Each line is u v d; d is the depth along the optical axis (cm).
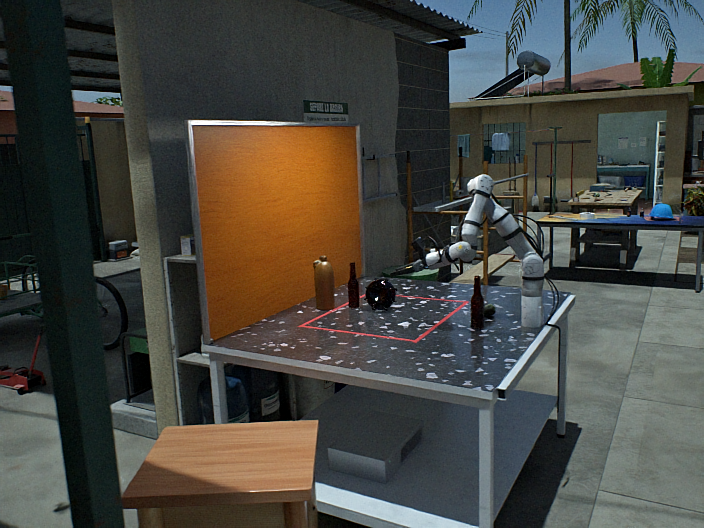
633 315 573.3
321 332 280.8
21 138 121.6
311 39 420.7
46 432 380.1
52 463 341.7
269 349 260.2
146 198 308.7
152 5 297.6
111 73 725.6
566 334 335.0
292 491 187.1
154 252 313.0
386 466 264.7
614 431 352.4
